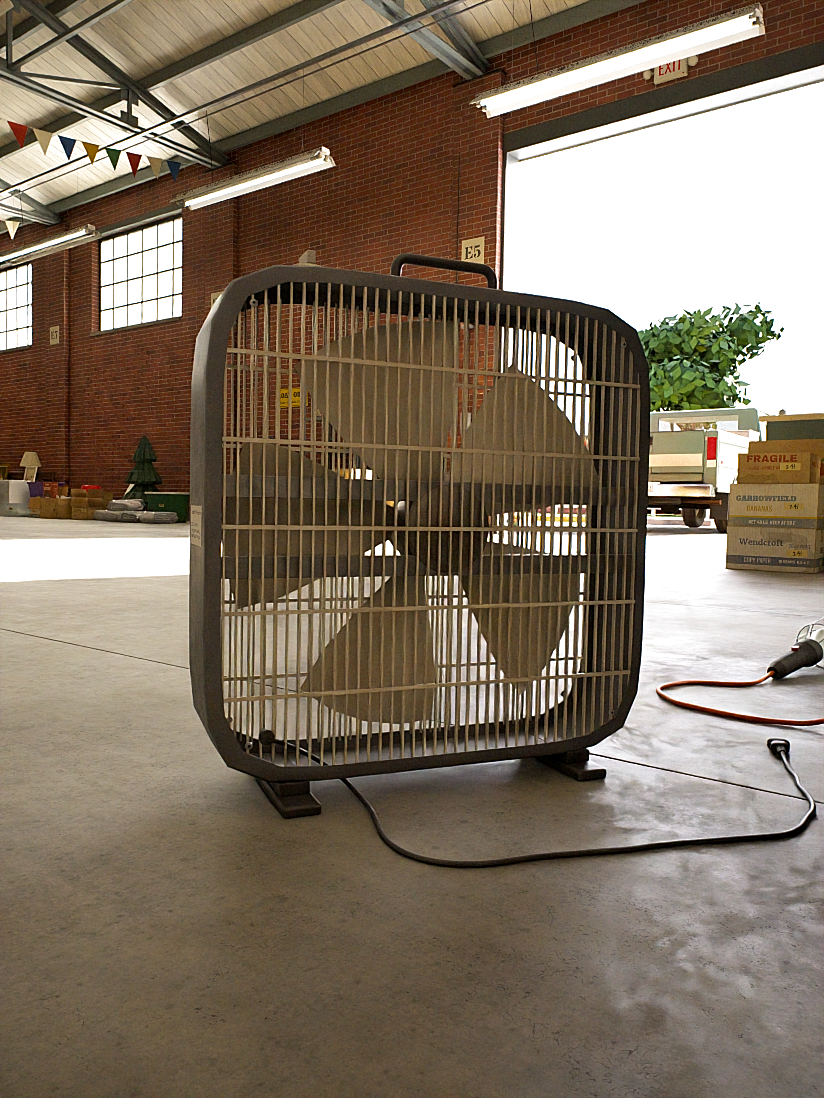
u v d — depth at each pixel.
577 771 0.948
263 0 9.177
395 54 9.594
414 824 0.810
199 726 1.147
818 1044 0.487
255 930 0.604
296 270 0.823
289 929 0.606
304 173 9.185
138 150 12.438
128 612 2.288
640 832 0.802
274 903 0.645
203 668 0.813
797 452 4.294
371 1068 0.459
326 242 10.838
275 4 9.201
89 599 2.564
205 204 10.207
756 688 1.468
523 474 0.935
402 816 0.831
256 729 1.137
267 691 1.367
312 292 0.931
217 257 11.984
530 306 0.925
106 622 2.094
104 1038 0.480
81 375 14.348
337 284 0.898
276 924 0.613
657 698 1.374
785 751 1.049
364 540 0.947
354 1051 0.473
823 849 0.770
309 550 0.921
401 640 0.965
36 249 12.404
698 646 1.910
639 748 1.084
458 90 9.428
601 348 1.053
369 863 0.720
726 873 0.715
